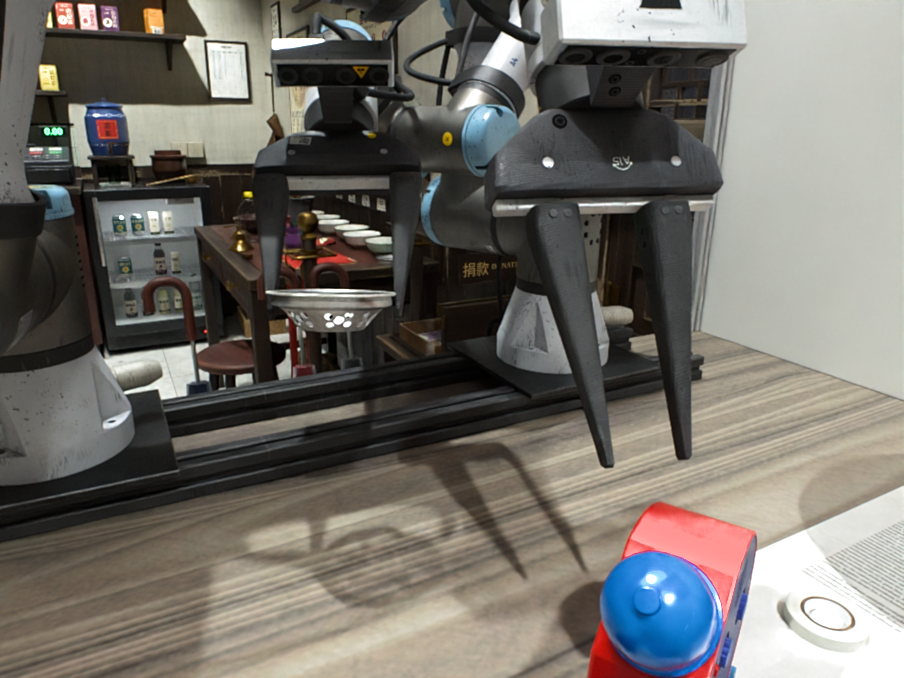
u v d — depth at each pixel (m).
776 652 0.367
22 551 0.445
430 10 1.983
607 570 0.437
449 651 0.367
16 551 0.445
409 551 0.454
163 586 0.414
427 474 0.556
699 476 0.558
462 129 0.564
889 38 0.680
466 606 0.402
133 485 0.472
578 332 0.316
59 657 0.356
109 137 3.338
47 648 0.362
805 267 0.805
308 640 0.373
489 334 0.874
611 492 0.532
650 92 1.249
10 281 0.355
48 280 0.420
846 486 0.543
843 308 0.769
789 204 0.812
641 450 0.603
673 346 0.324
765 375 0.794
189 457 0.520
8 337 0.364
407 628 0.383
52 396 0.466
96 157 3.344
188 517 0.489
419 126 0.598
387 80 0.483
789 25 0.777
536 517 0.496
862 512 0.505
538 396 0.639
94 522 0.480
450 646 0.370
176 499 0.506
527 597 0.410
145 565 0.434
